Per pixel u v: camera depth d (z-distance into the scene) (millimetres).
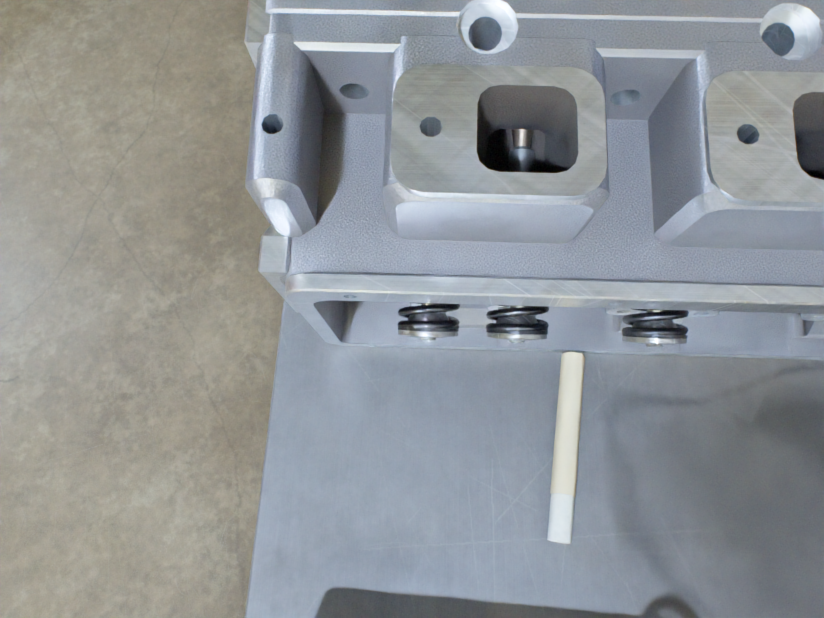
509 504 369
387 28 239
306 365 403
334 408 392
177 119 1609
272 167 226
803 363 402
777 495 370
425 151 226
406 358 405
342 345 409
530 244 270
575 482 366
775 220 236
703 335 397
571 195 222
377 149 281
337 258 270
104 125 1602
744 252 268
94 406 1314
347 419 390
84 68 1677
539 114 255
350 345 406
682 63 240
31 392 1327
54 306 1404
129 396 1322
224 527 1219
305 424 388
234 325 1384
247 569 1189
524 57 235
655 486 373
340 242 271
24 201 1513
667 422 388
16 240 1471
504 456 380
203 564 1193
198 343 1368
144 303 1406
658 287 263
